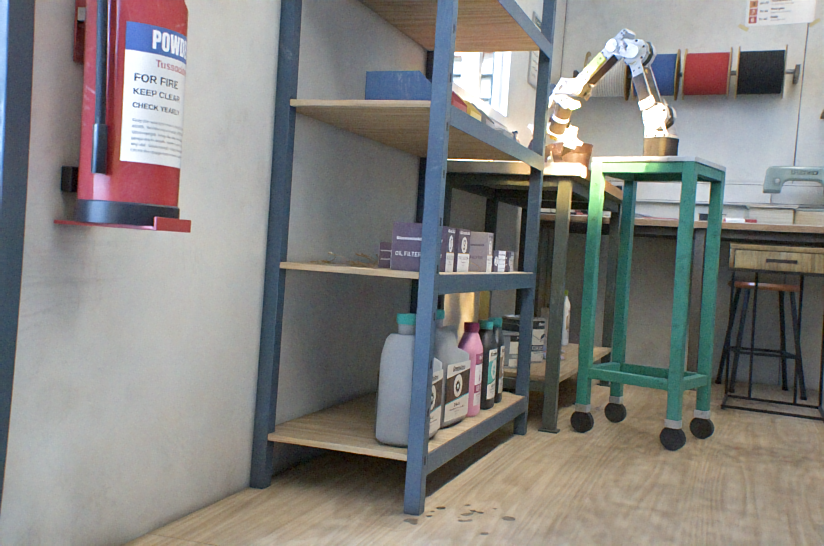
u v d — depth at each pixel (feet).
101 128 4.390
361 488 6.870
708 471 8.375
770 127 15.275
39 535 4.775
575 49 16.384
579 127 16.331
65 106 4.716
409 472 6.299
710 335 9.845
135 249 5.299
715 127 15.558
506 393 9.384
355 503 6.471
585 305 9.657
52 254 4.691
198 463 6.081
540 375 9.730
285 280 7.041
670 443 9.144
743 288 15.365
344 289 8.106
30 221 4.541
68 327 4.835
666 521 6.645
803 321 15.061
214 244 6.068
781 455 9.414
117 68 4.453
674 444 9.122
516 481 7.413
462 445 7.184
